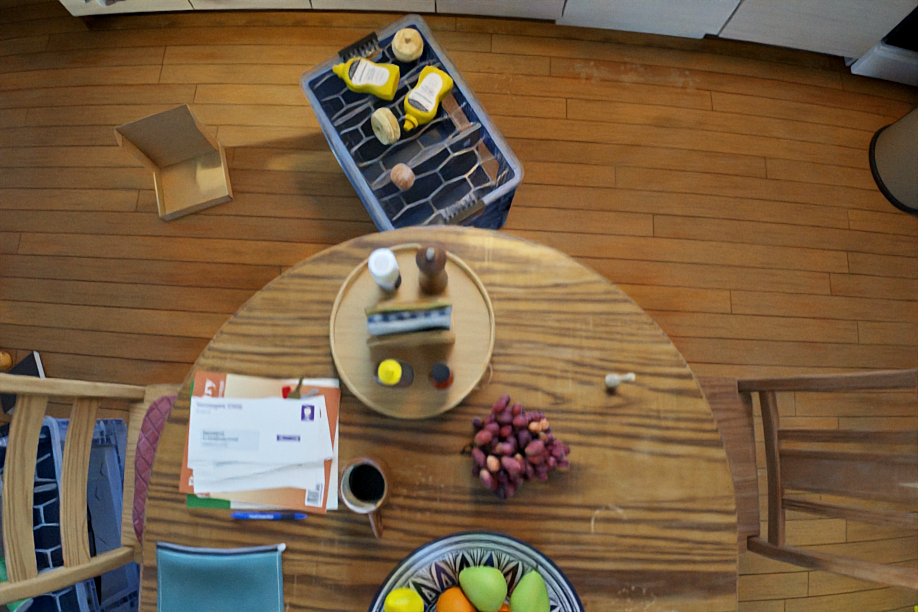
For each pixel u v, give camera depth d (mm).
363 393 899
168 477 896
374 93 1454
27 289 1709
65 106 1847
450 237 991
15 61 1886
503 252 987
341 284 969
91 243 1745
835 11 1610
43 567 1411
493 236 993
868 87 1934
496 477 862
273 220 1772
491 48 1915
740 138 1869
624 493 908
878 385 872
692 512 903
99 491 1583
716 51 1939
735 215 1810
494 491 905
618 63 1915
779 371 1707
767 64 1936
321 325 954
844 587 1570
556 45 1924
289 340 948
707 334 1726
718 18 1735
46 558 1534
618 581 879
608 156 1841
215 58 1890
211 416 908
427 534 889
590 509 902
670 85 1903
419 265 792
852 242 1802
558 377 944
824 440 995
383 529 889
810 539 1601
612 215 1799
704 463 920
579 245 1776
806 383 1035
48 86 1863
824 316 1747
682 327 1729
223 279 1730
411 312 804
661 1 1688
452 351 916
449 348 917
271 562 862
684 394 943
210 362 937
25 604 1168
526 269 982
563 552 888
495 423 904
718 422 1219
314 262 976
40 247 1739
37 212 1764
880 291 1769
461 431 923
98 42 1902
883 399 1694
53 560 1534
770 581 1575
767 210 1817
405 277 940
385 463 855
